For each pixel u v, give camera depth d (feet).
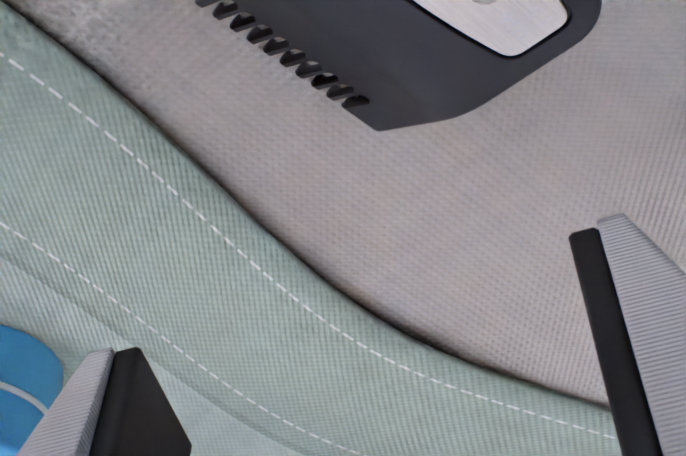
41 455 0.248
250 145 0.578
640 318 0.222
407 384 0.714
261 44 0.529
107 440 0.251
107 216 0.605
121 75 0.545
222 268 0.635
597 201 0.602
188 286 0.647
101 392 0.264
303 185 0.599
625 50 0.526
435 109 0.510
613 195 0.598
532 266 0.642
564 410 0.734
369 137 0.572
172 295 0.654
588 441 0.761
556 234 0.622
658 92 0.545
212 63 0.538
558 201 0.603
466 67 0.485
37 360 0.682
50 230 0.615
